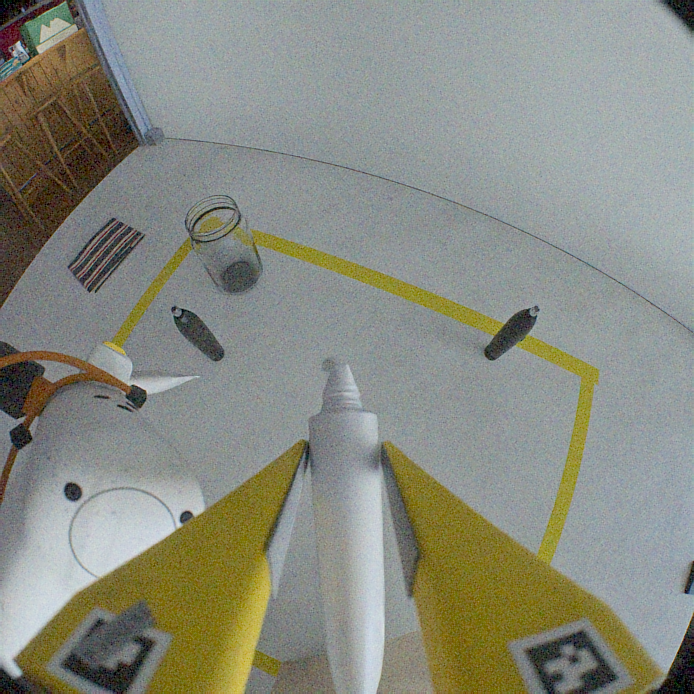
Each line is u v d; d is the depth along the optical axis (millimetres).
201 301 452
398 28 293
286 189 545
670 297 404
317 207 522
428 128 422
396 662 205
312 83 422
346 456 135
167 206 544
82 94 1754
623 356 403
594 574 278
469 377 399
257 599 56
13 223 1790
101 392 138
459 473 351
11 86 1101
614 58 189
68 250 518
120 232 520
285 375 405
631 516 304
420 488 102
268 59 399
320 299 448
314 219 511
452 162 457
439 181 504
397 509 97
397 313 437
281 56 388
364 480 132
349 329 429
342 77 395
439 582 56
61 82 1495
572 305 441
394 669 197
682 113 181
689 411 356
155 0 303
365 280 459
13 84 1106
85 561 68
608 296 449
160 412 385
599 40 182
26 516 60
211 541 67
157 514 89
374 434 147
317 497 133
